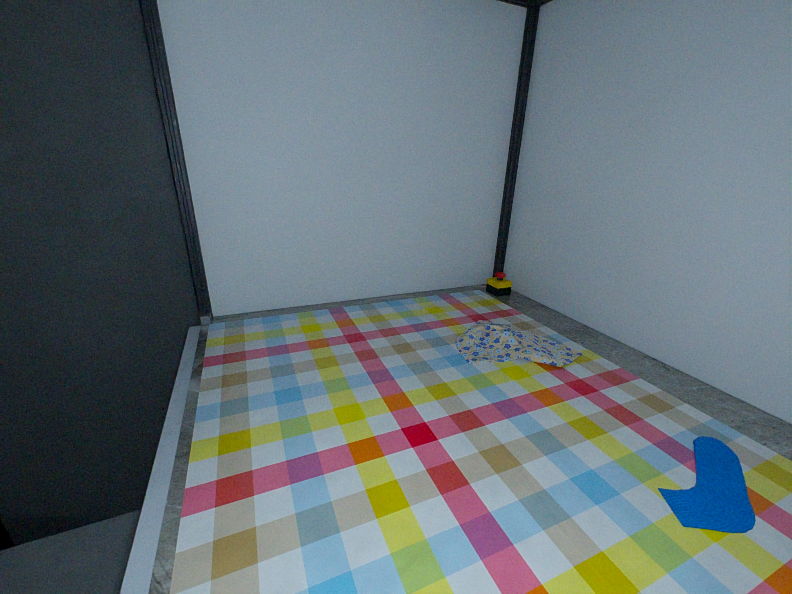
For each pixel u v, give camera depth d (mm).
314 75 997
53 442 1233
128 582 421
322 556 451
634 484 570
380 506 519
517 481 568
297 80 985
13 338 1090
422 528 490
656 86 873
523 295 1386
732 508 531
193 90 903
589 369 891
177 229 1168
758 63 702
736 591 429
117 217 1092
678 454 633
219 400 732
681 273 872
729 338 799
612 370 890
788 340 710
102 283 1134
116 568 1241
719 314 811
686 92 817
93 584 1193
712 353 832
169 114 883
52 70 931
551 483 567
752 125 721
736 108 740
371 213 1200
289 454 605
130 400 1290
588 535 488
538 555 461
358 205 1173
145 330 1231
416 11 1043
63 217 1041
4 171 959
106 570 1234
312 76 996
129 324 1205
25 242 1025
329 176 1106
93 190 1047
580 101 1065
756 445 661
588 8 1008
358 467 584
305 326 1066
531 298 1351
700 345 853
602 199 1038
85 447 1282
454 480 566
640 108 913
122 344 1217
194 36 869
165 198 1126
